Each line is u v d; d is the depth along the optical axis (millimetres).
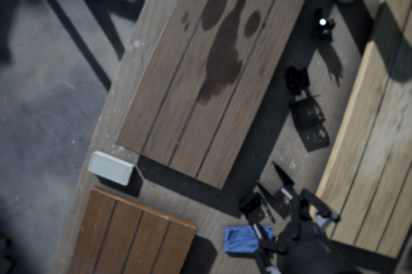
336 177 337
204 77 326
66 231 379
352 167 337
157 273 345
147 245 342
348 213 341
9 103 1090
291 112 366
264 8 321
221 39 323
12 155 1107
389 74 328
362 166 337
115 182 374
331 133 371
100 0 1062
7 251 1141
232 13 320
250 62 326
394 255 347
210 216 378
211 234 381
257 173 374
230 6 320
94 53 1079
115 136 369
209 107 329
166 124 330
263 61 326
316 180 376
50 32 1070
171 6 356
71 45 1075
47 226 1133
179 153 333
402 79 329
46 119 1097
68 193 1122
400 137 334
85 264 343
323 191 339
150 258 343
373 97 330
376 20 330
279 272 218
